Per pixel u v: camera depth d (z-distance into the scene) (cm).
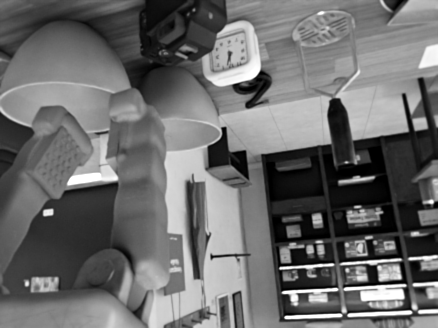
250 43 53.8
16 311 10.6
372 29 60.8
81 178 531.8
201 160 360.1
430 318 416.3
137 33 57.0
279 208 457.5
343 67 72.7
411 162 425.3
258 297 476.2
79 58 47.1
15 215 16.6
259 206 501.1
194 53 47.1
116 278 11.9
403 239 409.2
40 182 17.6
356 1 53.6
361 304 437.5
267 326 465.5
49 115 18.4
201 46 45.7
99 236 562.9
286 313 459.6
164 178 16.3
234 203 466.0
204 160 369.6
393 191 422.7
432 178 290.7
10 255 16.3
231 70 54.2
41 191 17.9
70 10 50.8
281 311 430.2
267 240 488.3
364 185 465.1
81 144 19.9
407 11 55.9
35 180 17.6
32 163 17.4
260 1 52.1
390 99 335.5
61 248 578.1
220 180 417.3
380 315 398.7
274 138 420.2
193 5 43.4
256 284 480.4
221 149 366.0
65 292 10.8
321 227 451.6
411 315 389.8
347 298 443.3
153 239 13.0
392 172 428.4
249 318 453.3
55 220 592.5
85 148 20.1
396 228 424.0
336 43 64.1
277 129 391.1
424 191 296.1
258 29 58.5
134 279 12.5
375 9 55.8
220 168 356.9
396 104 348.4
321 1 53.1
